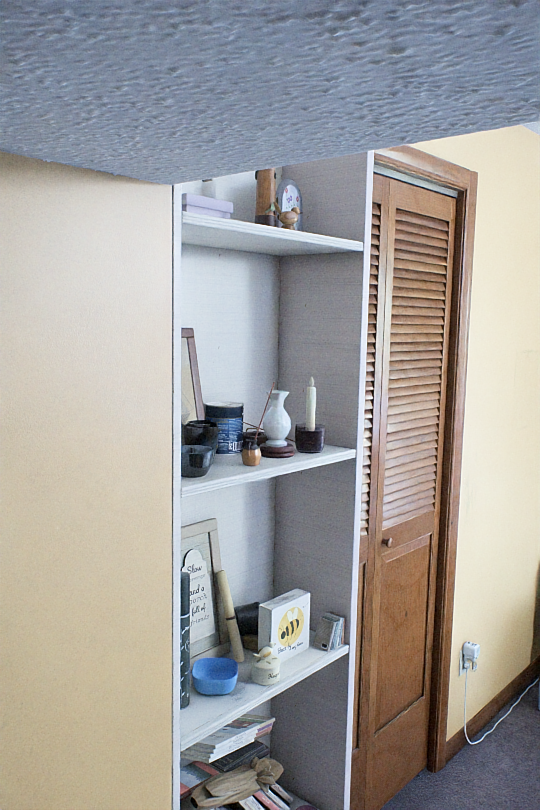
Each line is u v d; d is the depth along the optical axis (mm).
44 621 1074
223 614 1675
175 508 1255
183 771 1675
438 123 780
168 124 808
